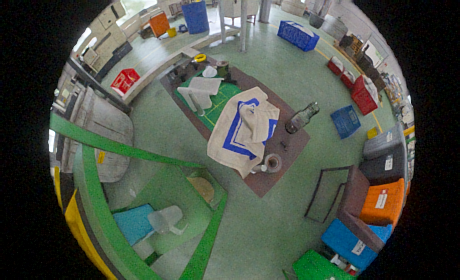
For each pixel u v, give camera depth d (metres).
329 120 1.118
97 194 0.061
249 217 0.882
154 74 1.240
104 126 0.608
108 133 0.666
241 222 0.871
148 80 1.232
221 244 0.803
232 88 0.374
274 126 0.319
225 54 1.440
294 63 1.397
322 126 1.096
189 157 1.040
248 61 1.378
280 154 0.314
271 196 0.929
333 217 0.789
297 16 3.132
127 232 0.162
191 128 1.116
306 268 0.451
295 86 1.250
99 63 1.258
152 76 1.238
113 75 1.722
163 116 1.169
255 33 1.706
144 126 1.147
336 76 1.390
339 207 0.484
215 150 0.320
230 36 1.649
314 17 1.943
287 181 0.958
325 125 1.100
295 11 2.899
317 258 0.478
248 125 0.323
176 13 3.033
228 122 0.339
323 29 2.659
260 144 0.309
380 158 0.508
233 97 0.361
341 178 0.916
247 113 0.348
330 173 0.947
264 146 0.308
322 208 0.846
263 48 1.498
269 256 0.734
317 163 0.987
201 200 0.393
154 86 1.322
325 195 0.885
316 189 0.894
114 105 0.895
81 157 0.057
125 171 0.978
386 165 0.356
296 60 1.427
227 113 0.346
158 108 1.204
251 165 0.302
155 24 1.347
